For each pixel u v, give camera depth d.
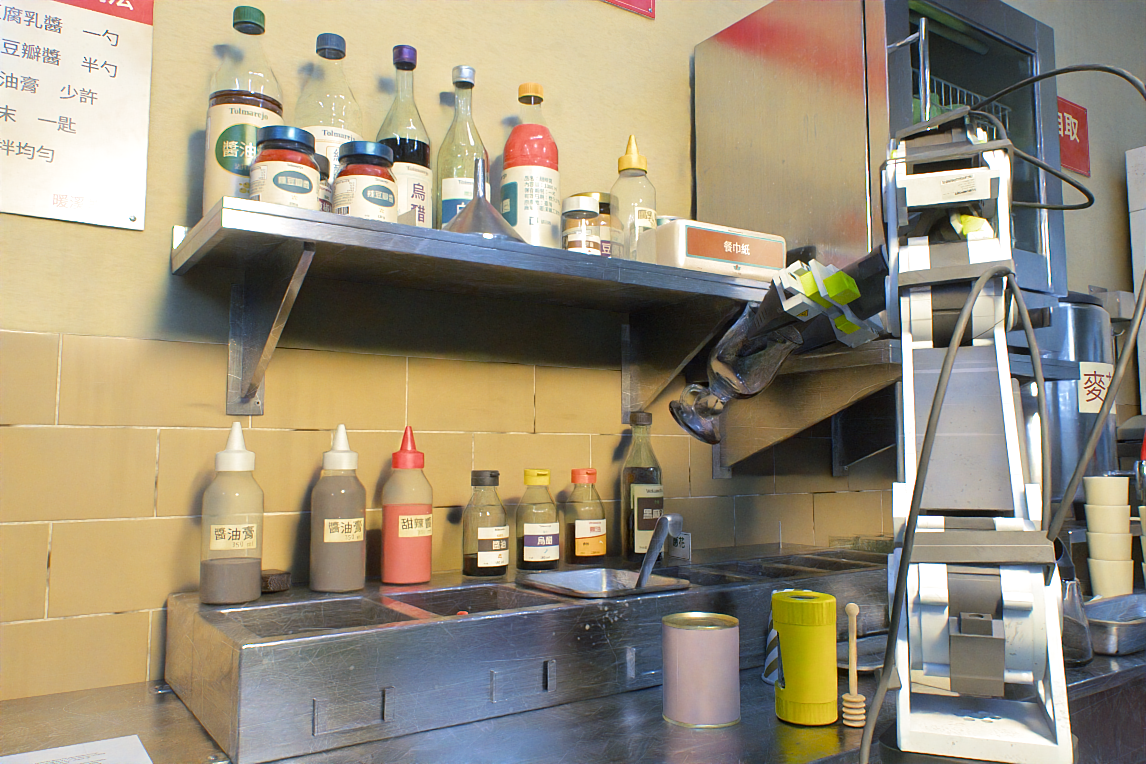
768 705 0.873
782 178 1.306
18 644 0.910
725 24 1.585
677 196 1.486
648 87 1.467
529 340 1.295
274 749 0.716
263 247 0.953
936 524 0.462
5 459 0.916
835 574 1.124
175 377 1.015
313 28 1.143
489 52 1.294
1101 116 2.403
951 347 0.425
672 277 1.105
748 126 1.371
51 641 0.926
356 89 1.171
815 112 1.260
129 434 0.983
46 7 0.965
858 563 1.241
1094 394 1.550
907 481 0.520
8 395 0.921
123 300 0.991
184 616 0.897
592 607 0.905
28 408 0.931
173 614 0.946
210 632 0.796
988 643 0.425
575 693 0.885
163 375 1.008
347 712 0.752
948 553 0.446
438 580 1.073
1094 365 1.556
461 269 1.067
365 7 1.187
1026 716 0.454
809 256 1.255
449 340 1.220
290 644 0.730
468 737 0.776
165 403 1.007
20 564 0.916
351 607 0.947
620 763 0.710
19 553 0.916
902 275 0.585
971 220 0.791
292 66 1.123
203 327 1.038
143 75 1.016
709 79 1.453
